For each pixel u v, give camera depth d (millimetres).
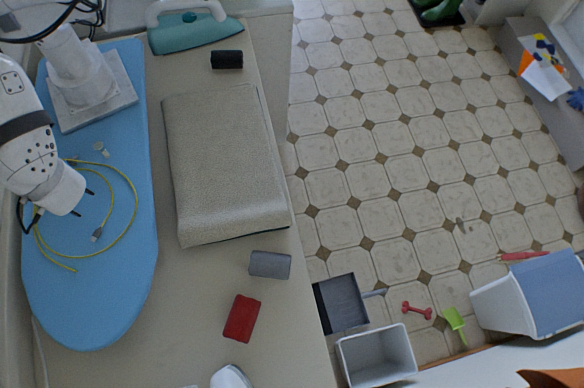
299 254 785
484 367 1182
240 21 1055
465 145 2005
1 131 360
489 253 1757
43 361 659
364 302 1632
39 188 456
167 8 887
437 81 2181
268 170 809
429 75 2196
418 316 1619
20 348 630
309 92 2088
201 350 697
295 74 2136
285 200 774
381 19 2373
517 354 1212
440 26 2378
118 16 1039
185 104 879
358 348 1549
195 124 857
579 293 1237
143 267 672
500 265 1735
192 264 764
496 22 2427
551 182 1945
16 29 782
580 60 2059
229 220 736
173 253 771
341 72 2162
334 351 1542
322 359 703
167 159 859
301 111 2032
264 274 720
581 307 1219
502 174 1944
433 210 1834
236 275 760
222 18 959
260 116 874
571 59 2080
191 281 749
